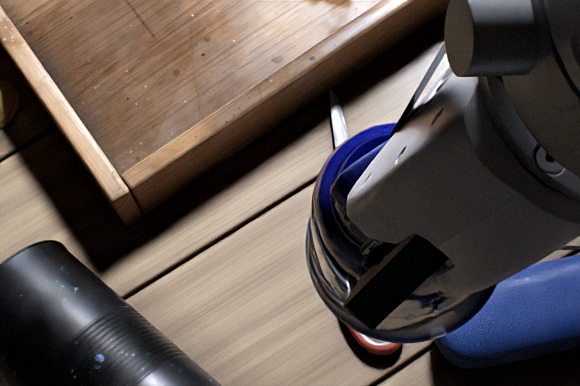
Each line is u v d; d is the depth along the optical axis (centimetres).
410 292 35.2
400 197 32.2
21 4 95.7
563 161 26.9
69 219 88.7
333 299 53.3
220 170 89.1
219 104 90.1
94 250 87.4
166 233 87.4
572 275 78.9
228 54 91.8
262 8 93.3
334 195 43.3
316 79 88.1
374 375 81.5
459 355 78.3
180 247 86.9
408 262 34.7
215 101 90.2
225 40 92.4
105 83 91.9
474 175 28.7
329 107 90.4
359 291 36.0
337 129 88.7
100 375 73.0
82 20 94.5
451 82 32.0
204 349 83.5
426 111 32.8
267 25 92.6
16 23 95.0
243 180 88.6
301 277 85.0
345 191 42.7
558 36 24.3
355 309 36.4
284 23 92.5
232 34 92.6
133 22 93.9
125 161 88.9
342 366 82.0
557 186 28.2
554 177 28.0
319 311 83.8
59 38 94.0
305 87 88.0
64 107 86.9
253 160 89.2
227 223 87.3
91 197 89.3
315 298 84.2
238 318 84.2
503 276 32.3
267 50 91.6
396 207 32.8
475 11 24.9
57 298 75.7
